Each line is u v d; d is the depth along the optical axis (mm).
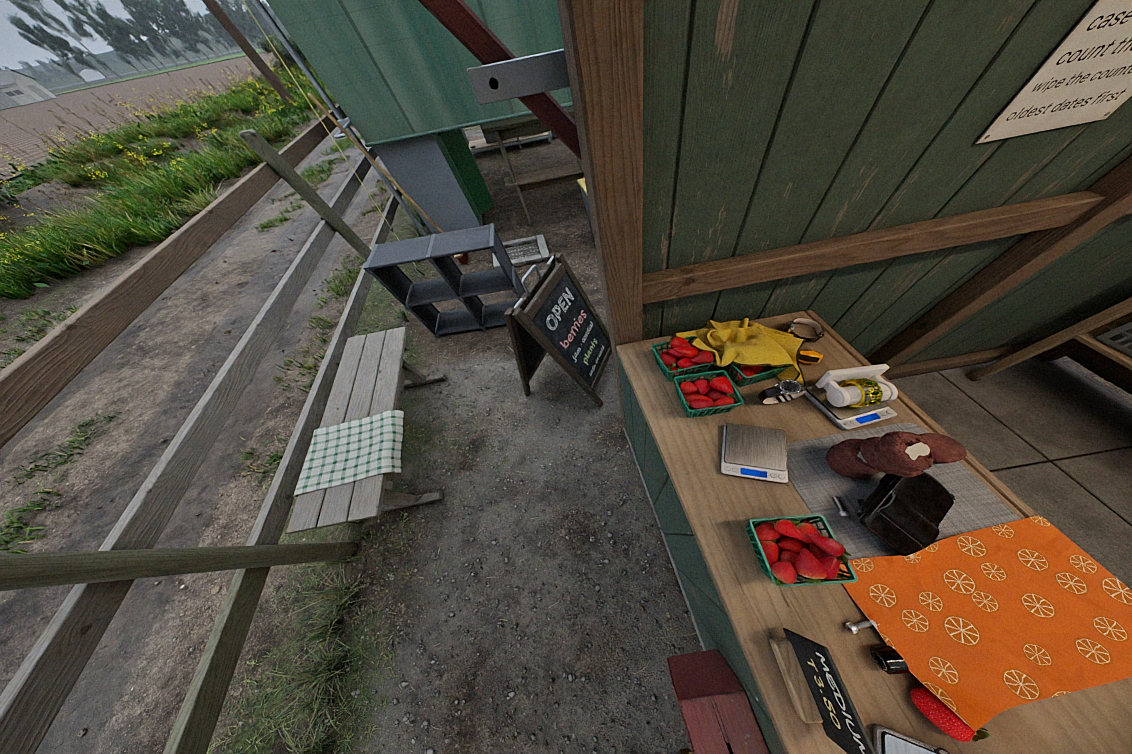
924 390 1521
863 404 586
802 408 629
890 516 450
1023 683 375
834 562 419
